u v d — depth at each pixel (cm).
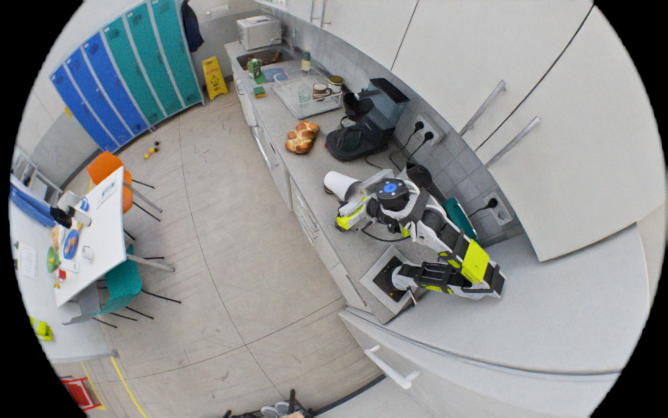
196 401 84.9
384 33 41.8
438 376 27.0
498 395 12.4
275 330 133.9
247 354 120.3
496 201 61.3
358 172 95.2
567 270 21.0
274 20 126.0
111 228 73.0
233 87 241.0
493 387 14.5
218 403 90.9
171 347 103.9
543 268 29.6
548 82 16.4
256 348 124.2
